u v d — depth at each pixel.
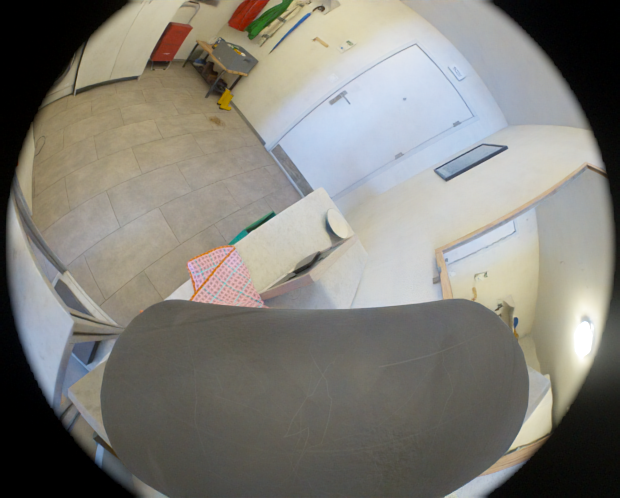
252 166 1.782
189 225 1.118
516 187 0.385
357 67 1.245
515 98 0.501
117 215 0.736
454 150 1.291
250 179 1.697
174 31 0.701
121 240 0.731
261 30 1.170
